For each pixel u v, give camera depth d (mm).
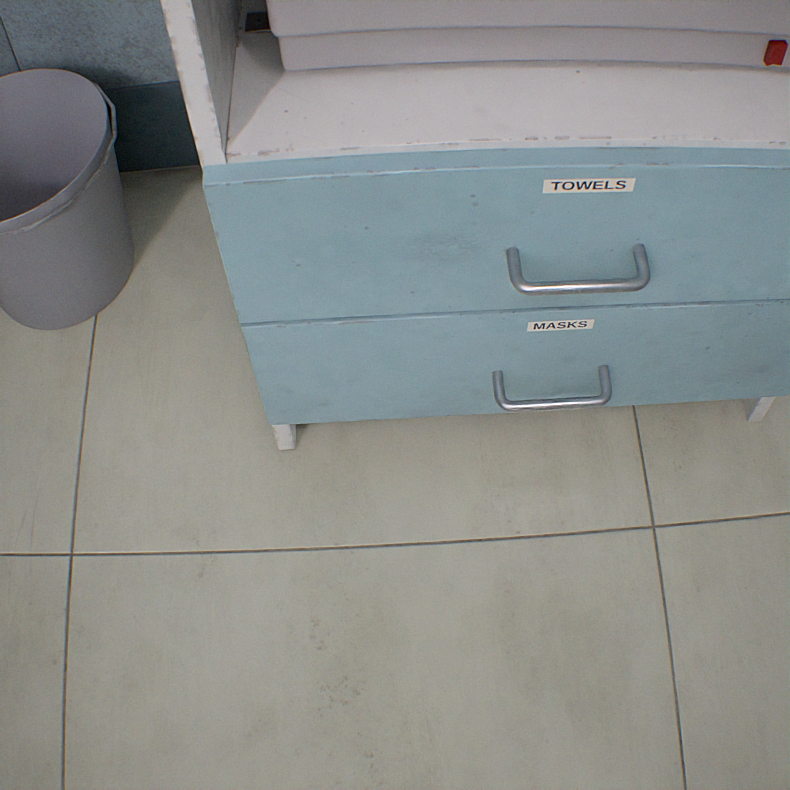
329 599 946
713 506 983
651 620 926
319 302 764
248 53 690
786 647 904
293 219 674
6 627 931
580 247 717
